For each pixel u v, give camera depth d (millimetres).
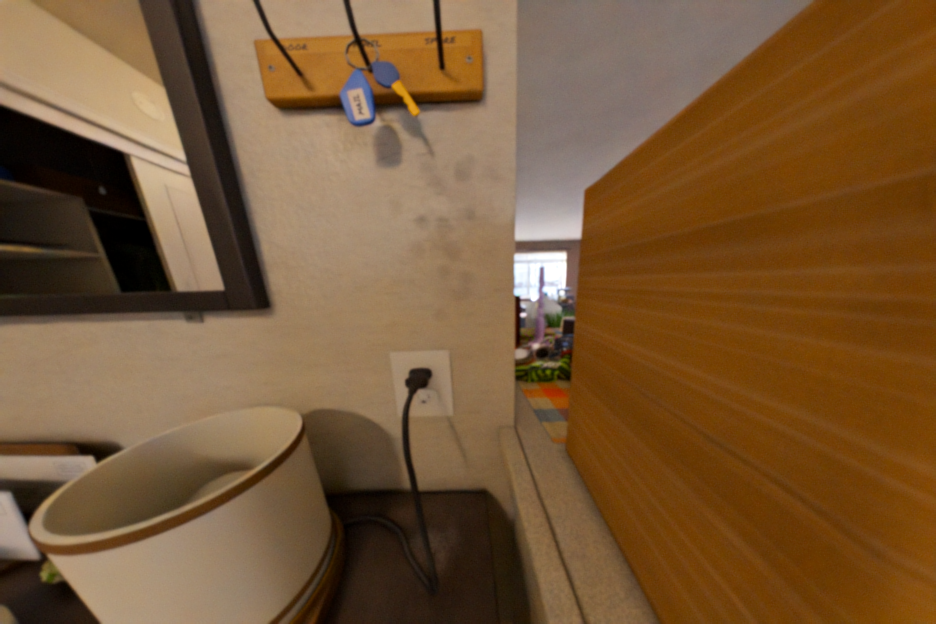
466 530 264
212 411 302
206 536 135
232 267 235
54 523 132
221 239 228
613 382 161
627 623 126
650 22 922
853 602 58
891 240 52
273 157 230
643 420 132
